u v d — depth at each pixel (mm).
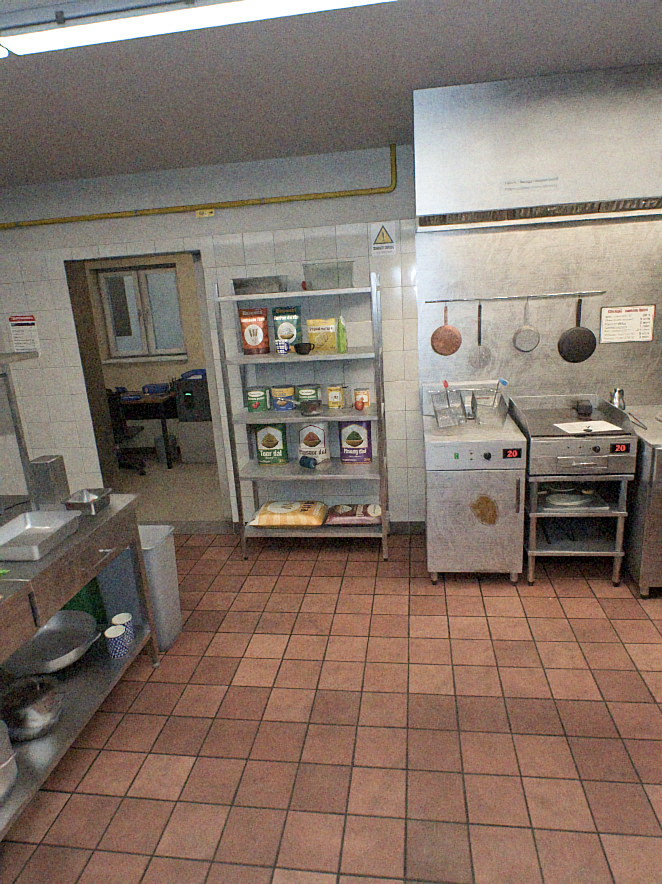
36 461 2494
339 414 3550
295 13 1512
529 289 3522
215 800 2040
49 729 2115
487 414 3260
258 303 3784
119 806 2041
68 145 2908
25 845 1911
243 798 2041
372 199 3512
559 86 2334
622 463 3000
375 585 3427
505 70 2254
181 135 2873
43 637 2654
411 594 3300
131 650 2579
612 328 3511
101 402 4322
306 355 3454
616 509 3145
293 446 4023
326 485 4068
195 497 5107
